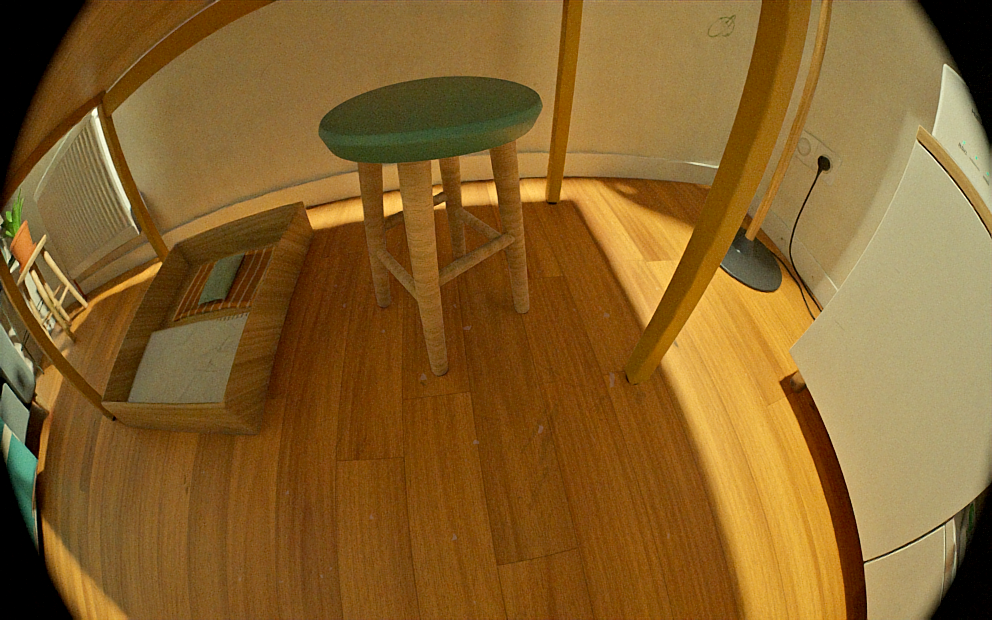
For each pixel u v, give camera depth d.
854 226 0.427
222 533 0.267
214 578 0.220
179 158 0.493
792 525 0.283
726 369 0.461
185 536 0.242
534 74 0.614
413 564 0.294
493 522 0.331
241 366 0.354
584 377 0.454
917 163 0.100
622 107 0.694
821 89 0.388
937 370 0.106
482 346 0.484
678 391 0.438
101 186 0.338
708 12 0.466
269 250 0.611
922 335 0.137
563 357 0.475
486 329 0.503
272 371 0.438
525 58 0.582
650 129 0.747
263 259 0.591
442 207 0.715
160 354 0.394
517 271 0.452
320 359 0.458
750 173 0.191
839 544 0.231
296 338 0.480
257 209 0.691
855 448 0.245
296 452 0.363
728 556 0.279
